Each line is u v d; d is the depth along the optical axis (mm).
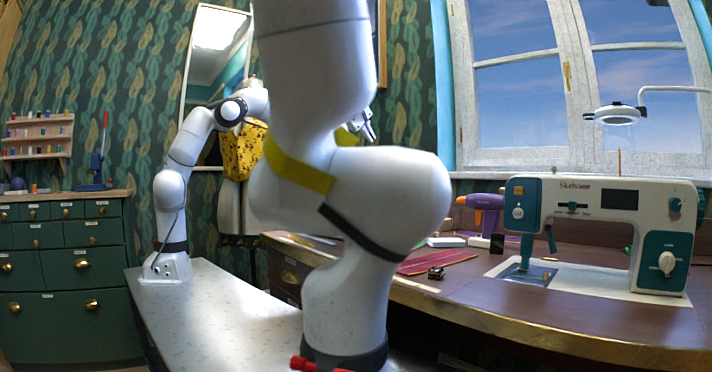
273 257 940
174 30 1335
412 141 1266
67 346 677
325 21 196
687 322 186
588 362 634
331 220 296
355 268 294
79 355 716
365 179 288
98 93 1071
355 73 231
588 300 351
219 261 1677
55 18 714
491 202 737
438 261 633
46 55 746
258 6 194
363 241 288
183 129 829
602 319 283
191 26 1407
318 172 278
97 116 1089
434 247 786
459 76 1227
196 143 855
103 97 1098
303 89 226
